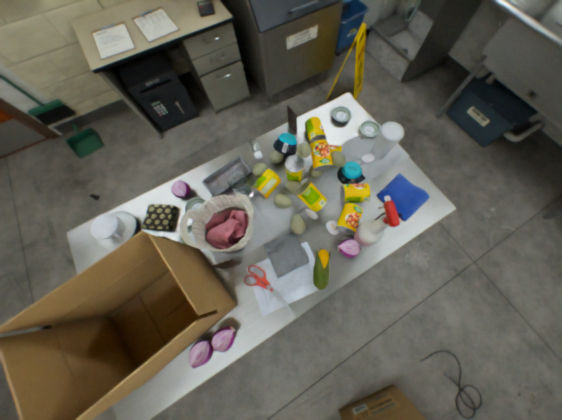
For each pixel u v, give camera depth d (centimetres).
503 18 184.0
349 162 89.1
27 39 151.5
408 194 89.6
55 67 170.3
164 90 179.9
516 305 158.3
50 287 163.1
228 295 74.4
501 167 197.3
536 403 138.8
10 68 158.2
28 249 172.8
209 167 95.5
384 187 91.6
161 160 200.5
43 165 198.9
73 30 159.5
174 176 194.8
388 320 155.1
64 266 168.3
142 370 46.2
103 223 82.2
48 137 206.7
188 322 74.4
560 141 192.1
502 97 184.2
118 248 51.2
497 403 138.8
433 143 206.2
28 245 173.9
